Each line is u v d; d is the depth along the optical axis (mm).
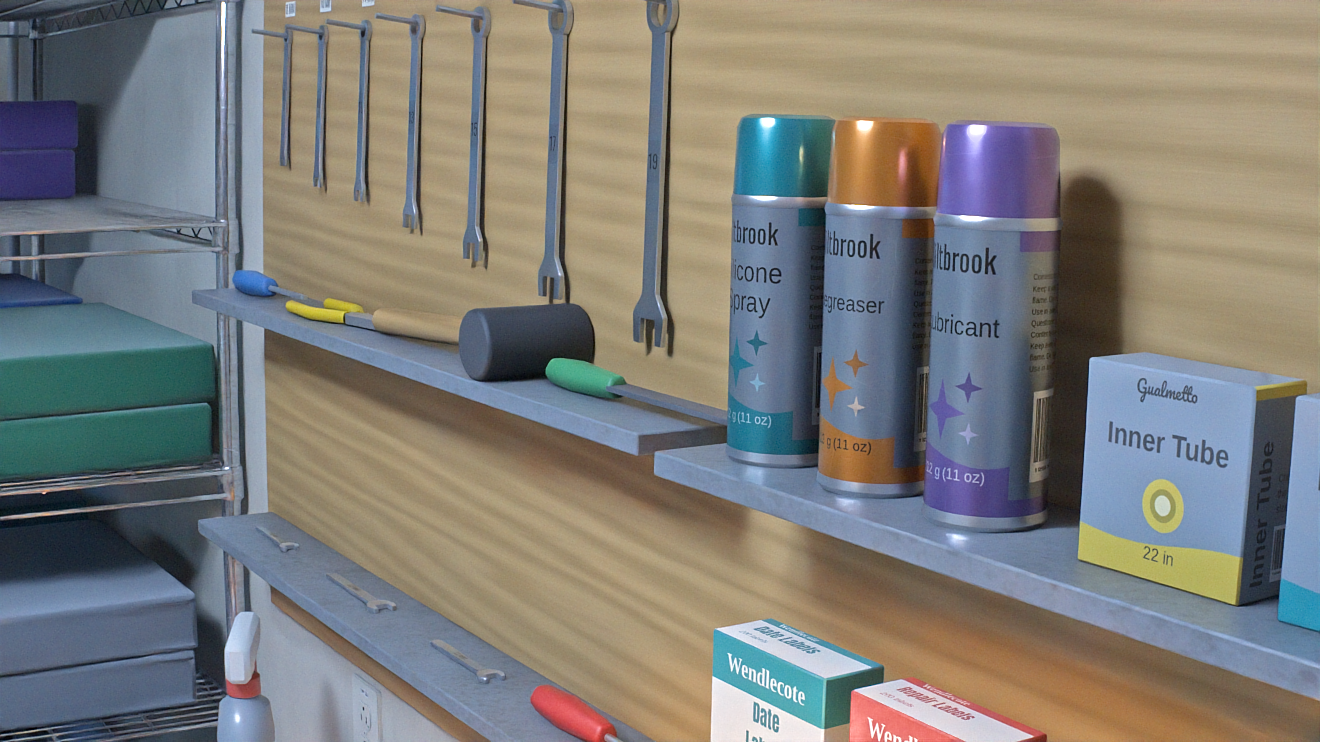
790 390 958
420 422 1556
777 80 1067
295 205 1796
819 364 963
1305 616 660
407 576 1606
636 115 1210
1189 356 803
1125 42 823
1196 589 712
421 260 1531
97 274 2629
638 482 1240
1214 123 779
